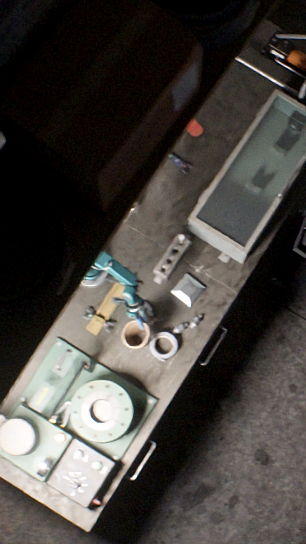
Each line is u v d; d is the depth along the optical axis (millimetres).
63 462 3538
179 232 3918
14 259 2367
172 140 2491
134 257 3869
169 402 3827
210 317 3870
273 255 4849
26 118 2106
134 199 2445
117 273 3418
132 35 2181
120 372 3771
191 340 3839
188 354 3827
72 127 2117
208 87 2536
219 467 4601
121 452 3685
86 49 2159
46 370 3701
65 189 2387
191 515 4535
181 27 2210
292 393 4727
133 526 4482
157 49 2186
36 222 2394
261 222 3784
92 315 3767
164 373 3797
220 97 4061
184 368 3813
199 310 3868
